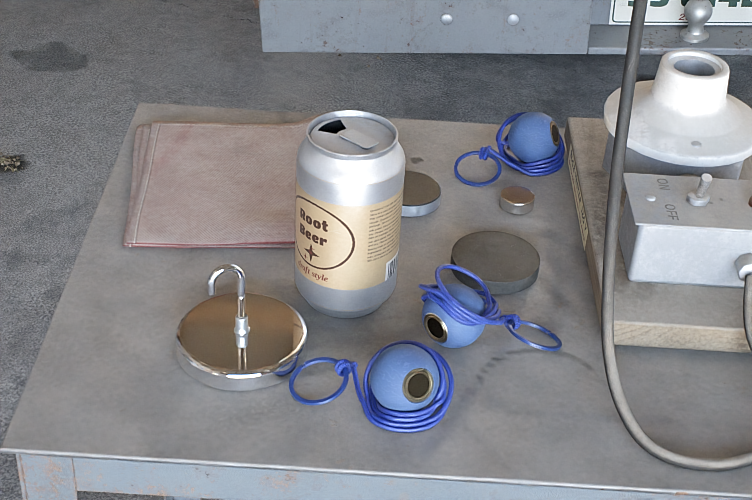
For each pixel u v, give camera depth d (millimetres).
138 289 790
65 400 701
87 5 3157
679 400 728
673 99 841
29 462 681
